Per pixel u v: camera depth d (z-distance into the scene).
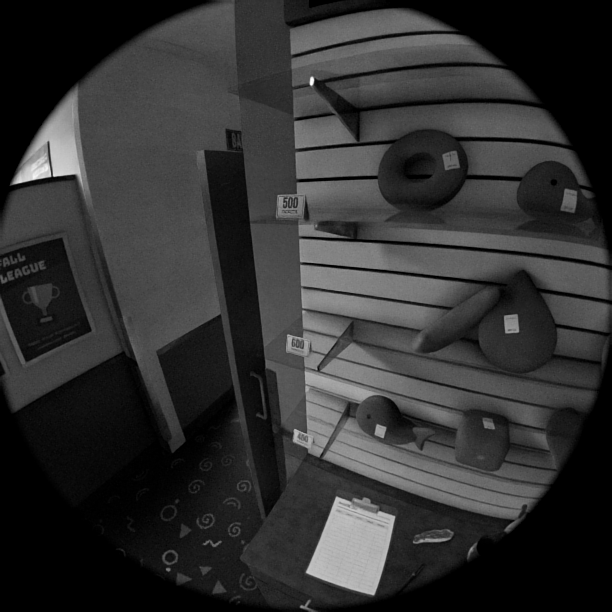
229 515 1.650
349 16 0.506
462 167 0.468
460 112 0.493
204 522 1.600
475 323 0.570
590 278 0.472
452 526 0.795
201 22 1.212
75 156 1.293
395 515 0.858
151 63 1.436
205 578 1.267
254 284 1.118
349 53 0.542
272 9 0.606
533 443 0.648
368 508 0.888
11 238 1.118
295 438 0.757
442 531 0.778
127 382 1.840
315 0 0.495
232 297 1.033
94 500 1.630
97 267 1.566
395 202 0.532
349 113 0.533
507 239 0.536
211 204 0.877
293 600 0.781
